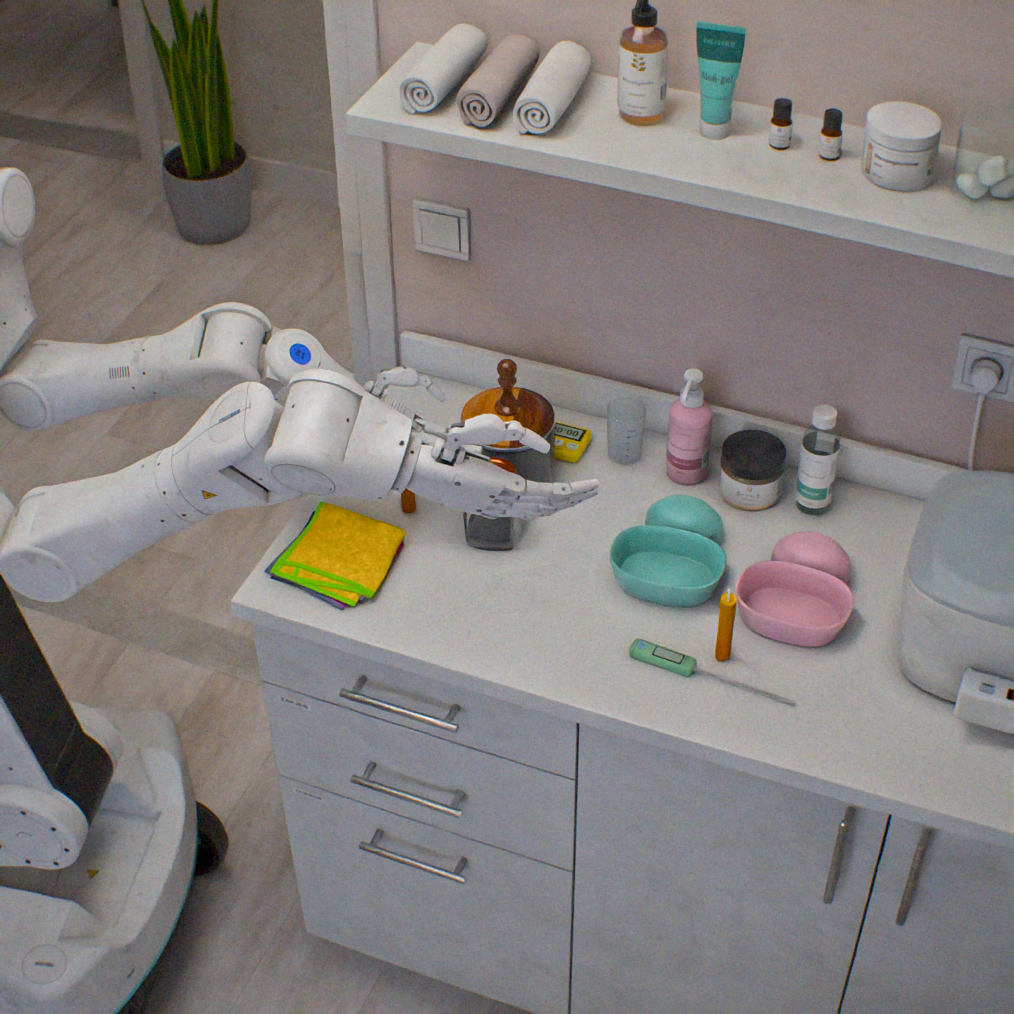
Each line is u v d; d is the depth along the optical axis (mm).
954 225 1818
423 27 2129
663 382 2349
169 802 2602
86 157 4655
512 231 2285
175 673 3238
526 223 2267
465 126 1982
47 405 2135
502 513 1626
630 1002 2451
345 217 2384
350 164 2320
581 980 2463
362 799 2376
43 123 4803
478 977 2574
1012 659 1896
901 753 1944
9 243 2010
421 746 2237
